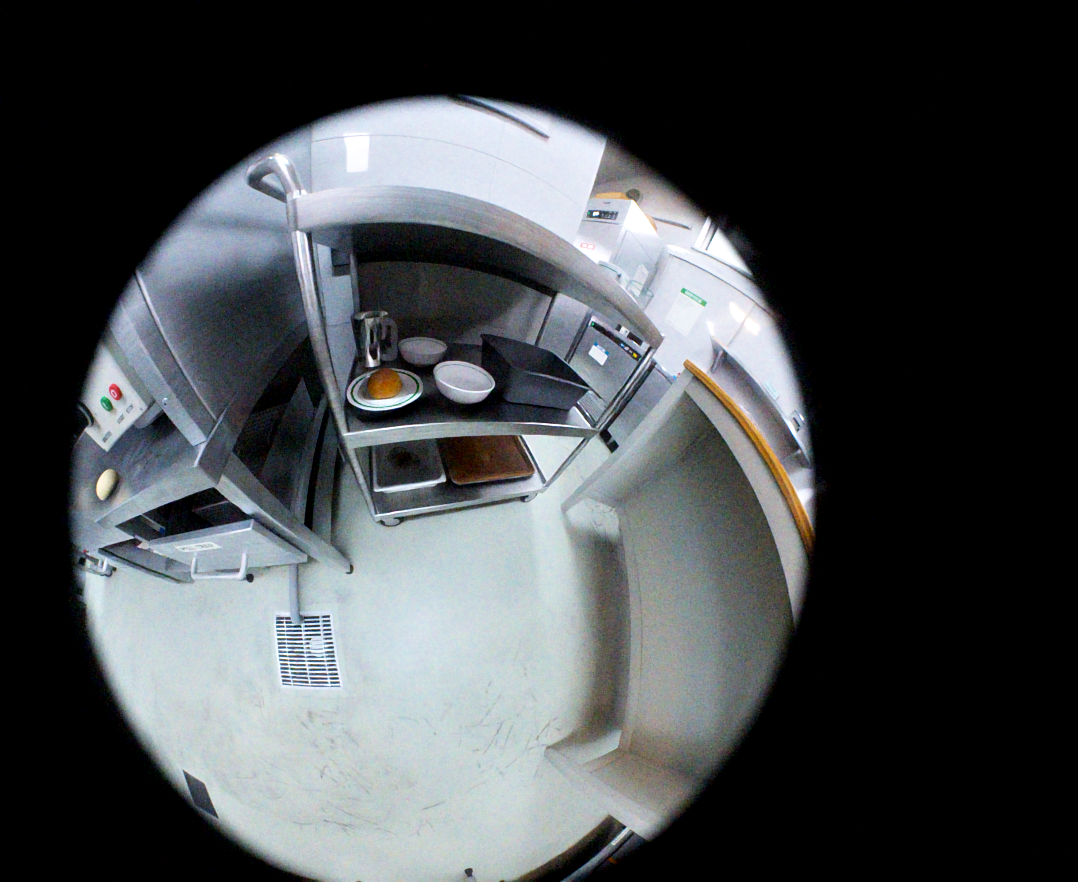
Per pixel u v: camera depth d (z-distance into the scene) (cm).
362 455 95.9
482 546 81.6
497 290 48.3
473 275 43.1
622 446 54.8
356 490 86.1
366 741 39.1
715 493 25.2
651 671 32.4
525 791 28.8
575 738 40.8
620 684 51.8
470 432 41.2
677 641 27.7
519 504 94.3
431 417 41.1
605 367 110.9
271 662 45.2
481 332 63.5
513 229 9.9
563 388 44.8
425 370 51.8
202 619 40.6
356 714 44.1
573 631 66.6
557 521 92.8
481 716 48.8
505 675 57.3
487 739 43.8
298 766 25.3
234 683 34.1
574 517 95.7
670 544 43.6
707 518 28.0
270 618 53.5
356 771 31.0
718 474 23.9
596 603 73.3
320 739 35.2
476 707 50.6
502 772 35.4
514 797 27.5
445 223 9.5
